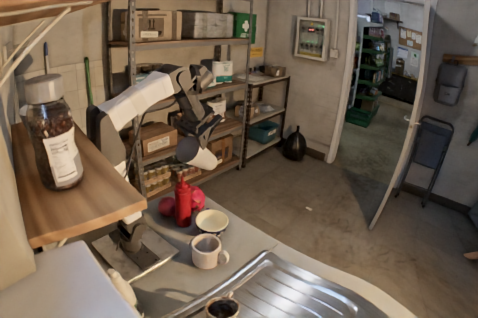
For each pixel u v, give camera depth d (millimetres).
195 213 909
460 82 1507
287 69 3093
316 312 463
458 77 1511
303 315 461
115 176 379
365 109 4334
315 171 2733
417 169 2023
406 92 5620
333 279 568
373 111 4320
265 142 3105
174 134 2057
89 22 1674
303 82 2971
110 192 339
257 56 3184
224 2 2562
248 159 2838
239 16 2589
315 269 629
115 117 531
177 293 556
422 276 1205
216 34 2087
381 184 2372
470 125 1582
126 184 362
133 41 1532
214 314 483
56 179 307
